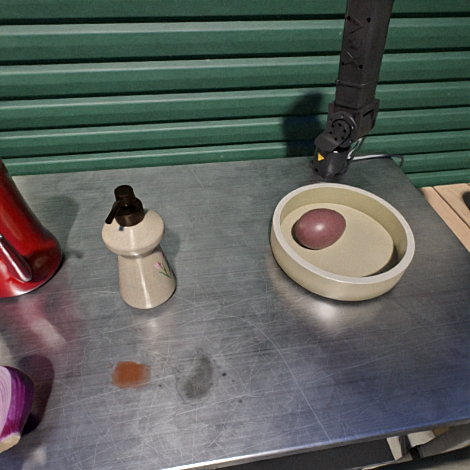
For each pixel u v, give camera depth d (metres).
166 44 0.728
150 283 0.407
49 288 0.462
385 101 0.905
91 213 0.567
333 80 0.843
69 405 0.360
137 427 0.347
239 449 0.335
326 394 0.373
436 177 1.139
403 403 0.368
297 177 0.649
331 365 0.396
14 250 0.375
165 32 0.714
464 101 0.943
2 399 0.315
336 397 0.371
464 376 0.390
